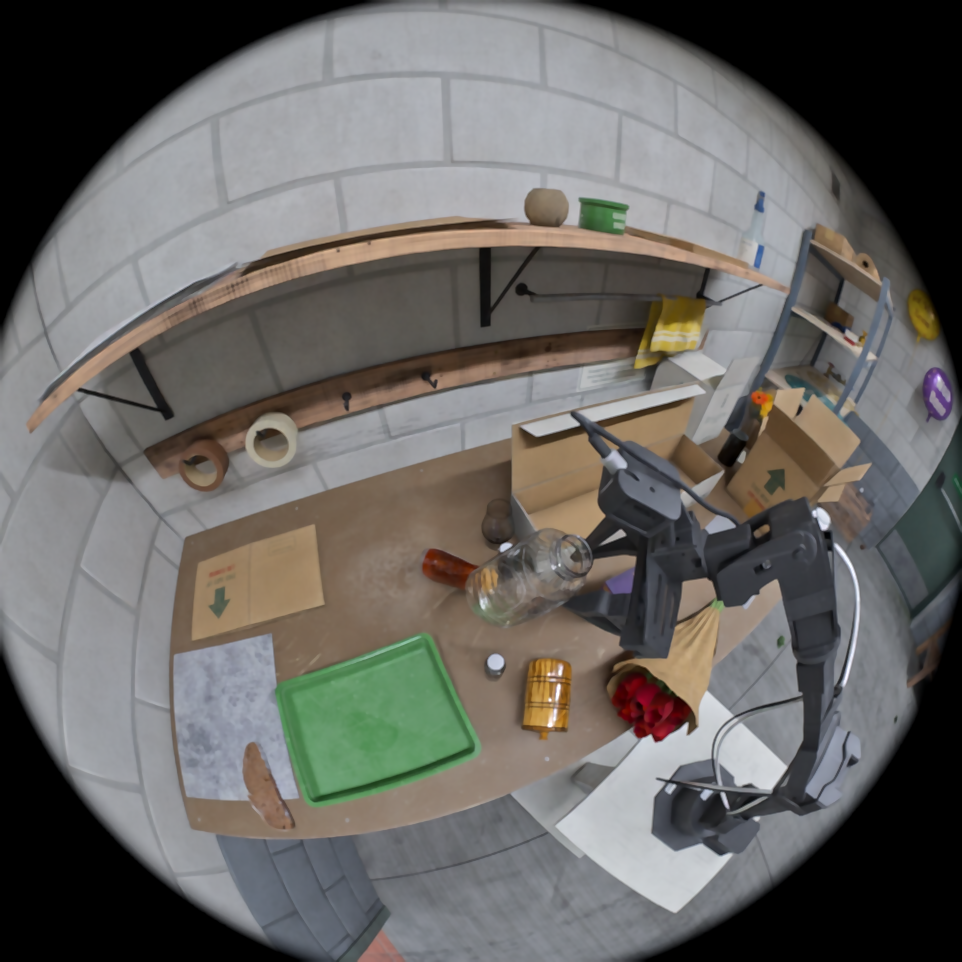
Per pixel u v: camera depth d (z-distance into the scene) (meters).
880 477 1.272
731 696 1.083
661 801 0.377
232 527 0.747
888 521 1.212
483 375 0.746
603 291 0.701
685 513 0.182
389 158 0.361
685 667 0.391
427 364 0.672
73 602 0.269
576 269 0.635
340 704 0.479
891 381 0.964
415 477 0.852
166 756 0.328
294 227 0.393
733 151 0.394
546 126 0.367
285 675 0.509
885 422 1.129
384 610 0.609
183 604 0.586
